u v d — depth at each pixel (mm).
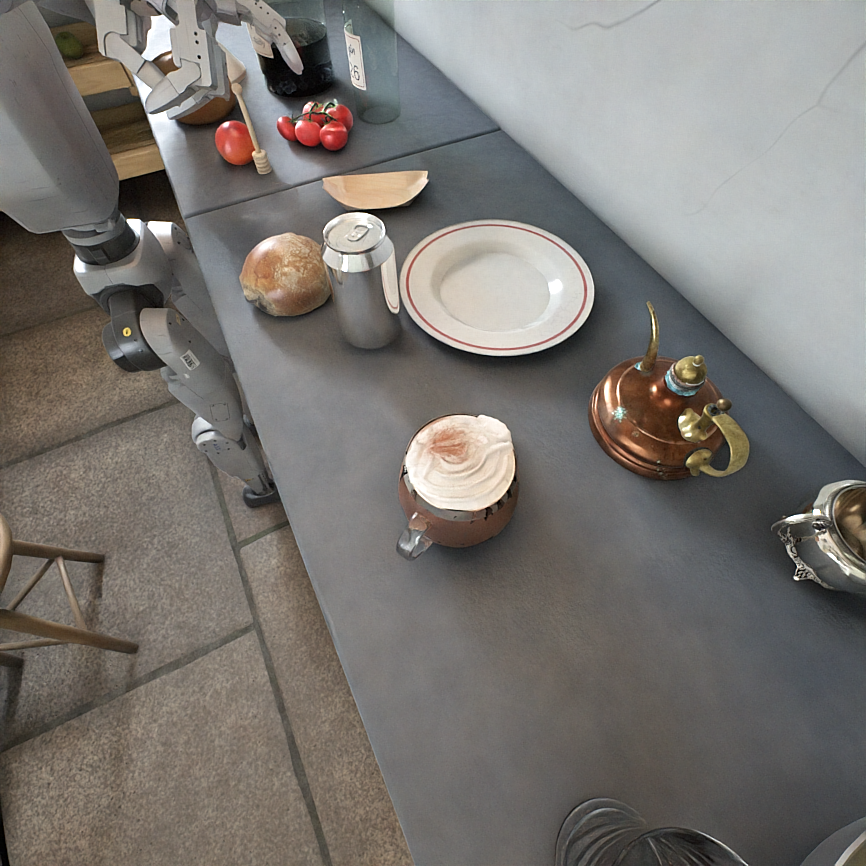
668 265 548
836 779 310
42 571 1071
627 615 363
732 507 407
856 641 353
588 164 600
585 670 343
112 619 1165
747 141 413
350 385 473
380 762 316
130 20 362
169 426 1450
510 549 389
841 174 362
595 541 392
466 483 322
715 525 399
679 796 305
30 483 1353
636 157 529
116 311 724
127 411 1478
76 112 577
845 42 327
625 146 537
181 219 1969
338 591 372
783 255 425
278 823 964
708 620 361
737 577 377
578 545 391
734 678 340
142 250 729
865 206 356
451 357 491
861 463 430
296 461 430
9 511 1309
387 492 415
